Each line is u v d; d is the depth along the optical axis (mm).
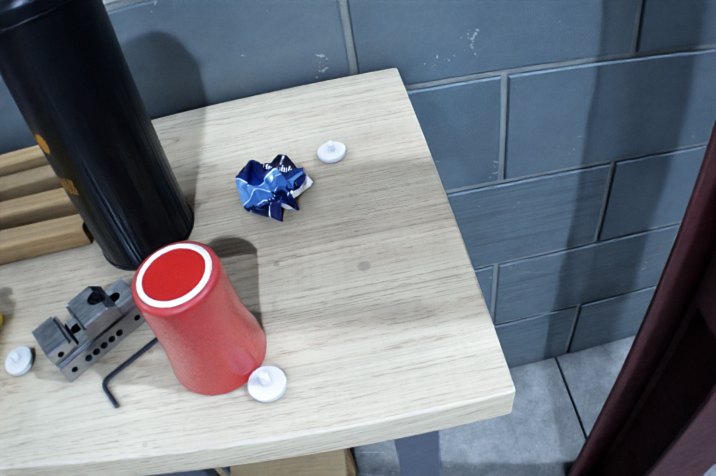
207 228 562
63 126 411
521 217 968
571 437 1201
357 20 675
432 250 506
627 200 980
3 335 498
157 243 524
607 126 848
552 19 705
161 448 404
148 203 495
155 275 389
